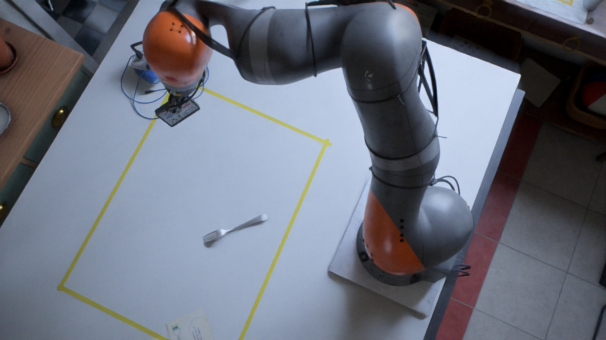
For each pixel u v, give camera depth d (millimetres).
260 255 1386
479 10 1663
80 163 1480
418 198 895
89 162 1480
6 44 1547
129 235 1415
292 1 1607
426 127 824
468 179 1425
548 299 2114
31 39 1617
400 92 733
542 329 2082
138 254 1399
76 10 2594
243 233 1405
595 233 2183
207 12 895
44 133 1638
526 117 2343
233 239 1401
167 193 1445
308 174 1446
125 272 1387
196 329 1336
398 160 849
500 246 2182
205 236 1399
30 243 1419
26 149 1536
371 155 893
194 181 1452
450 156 1445
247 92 1524
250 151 1472
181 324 1341
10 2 1691
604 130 2114
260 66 810
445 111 1484
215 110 1512
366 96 741
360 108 773
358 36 721
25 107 1550
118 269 1390
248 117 1502
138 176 1463
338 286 1355
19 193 1646
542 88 2167
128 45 1585
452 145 1454
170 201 1438
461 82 1508
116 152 1486
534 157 2288
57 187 1462
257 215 1418
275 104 1510
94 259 1400
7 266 1403
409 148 831
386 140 821
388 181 886
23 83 1574
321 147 1467
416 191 883
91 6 2597
